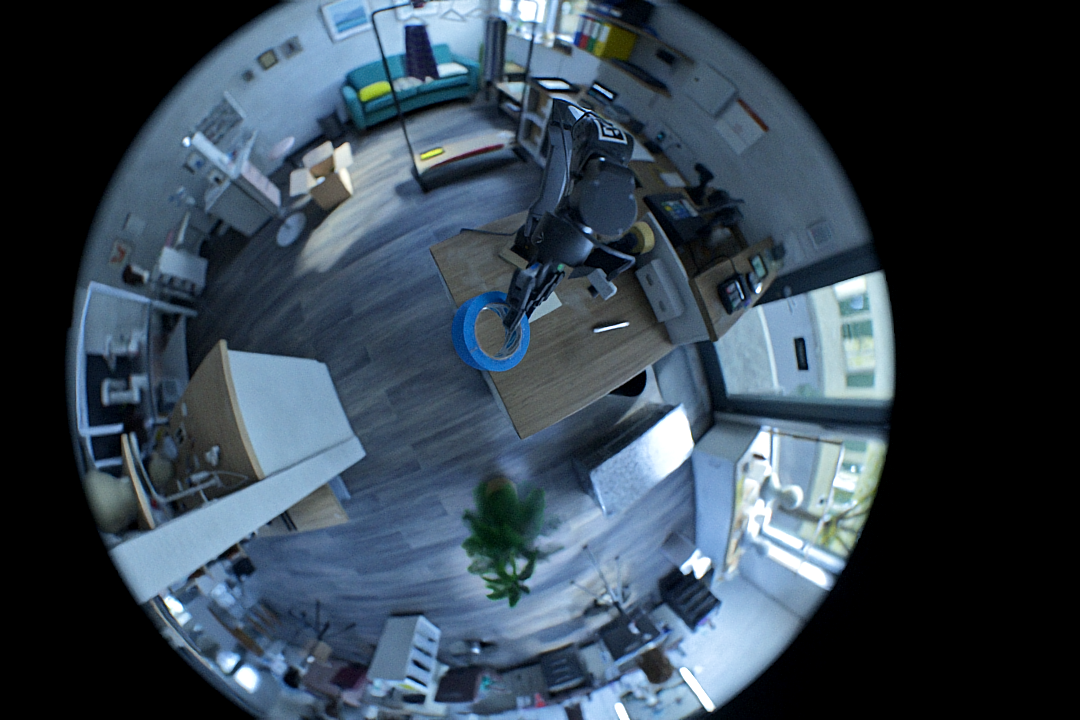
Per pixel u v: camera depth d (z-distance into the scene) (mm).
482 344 633
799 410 550
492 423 1519
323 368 1476
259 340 1531
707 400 1524
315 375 1349
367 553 1472
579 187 171
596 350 634
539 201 449
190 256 1233
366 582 1457
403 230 1565
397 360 1530
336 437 1297
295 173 1205
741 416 1171
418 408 1520
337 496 1487
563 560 1479
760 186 372
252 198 969
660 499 1498
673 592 1163
